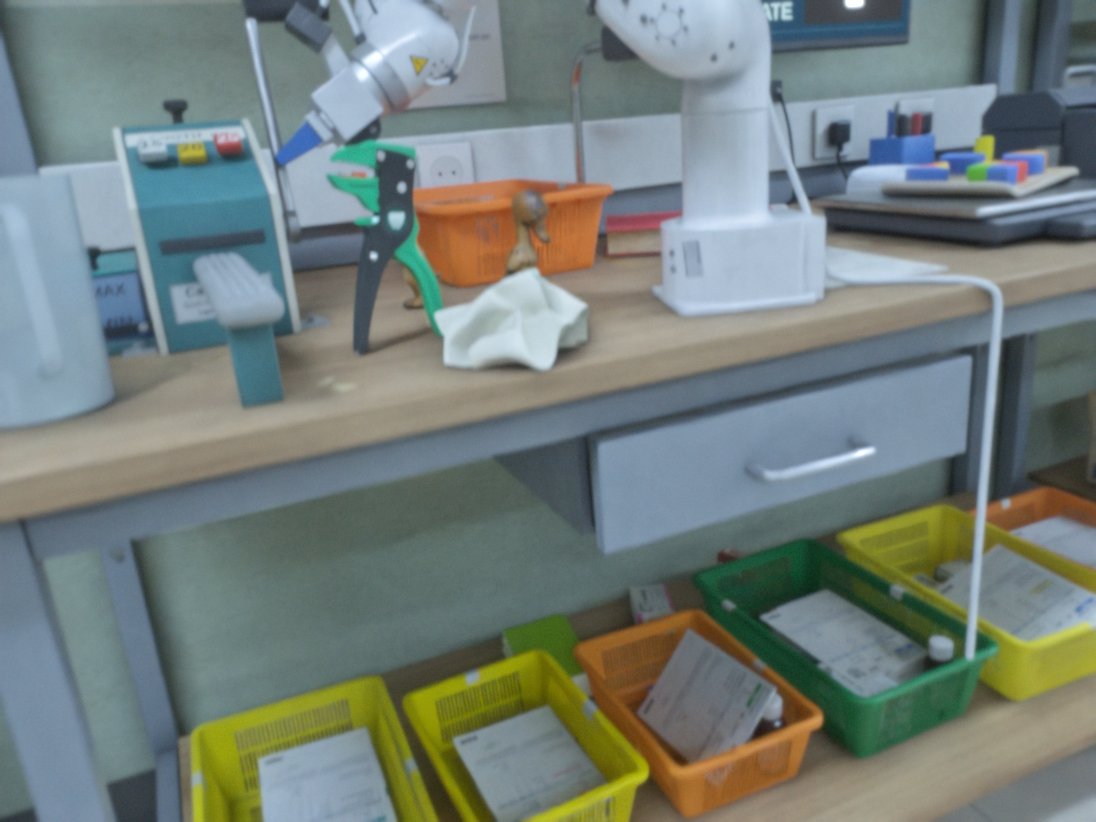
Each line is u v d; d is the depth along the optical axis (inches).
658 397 30.25
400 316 35.86
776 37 51.65
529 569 63.68
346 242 51.19
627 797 42.88
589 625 61.83
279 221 32.94
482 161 52.65
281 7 37.79
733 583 59.37
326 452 24.58
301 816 43.22
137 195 31.44
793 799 45.19
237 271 27.72
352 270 48.74
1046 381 81.52
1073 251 37.60
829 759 47.68
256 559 55.19
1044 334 79.76
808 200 65.41
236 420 24.24
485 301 27.11
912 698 47.00
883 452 34.30
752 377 31.69
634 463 29.63
